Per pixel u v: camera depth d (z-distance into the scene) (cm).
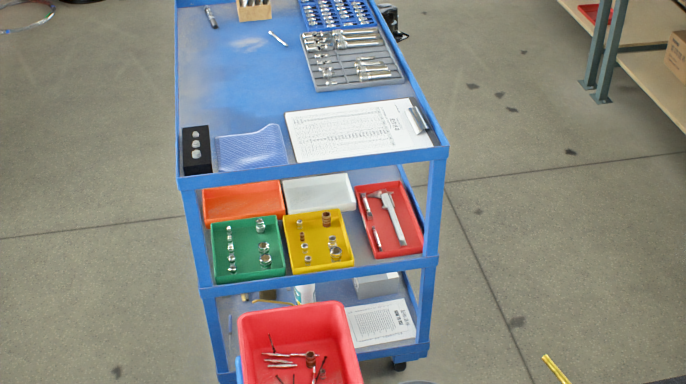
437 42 375.9
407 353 200.8
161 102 334.4
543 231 263.0
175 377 215.2
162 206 276.8
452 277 246.0
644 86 299.5
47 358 220.5
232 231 190.5
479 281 244.3
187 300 239.3
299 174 155.3
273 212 191.9
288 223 192.6
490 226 265.6
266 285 174.2
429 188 166.9
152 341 225.9
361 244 186.5
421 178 288.0
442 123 317.8
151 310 236.0
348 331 155.4
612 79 346.1
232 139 165.0
